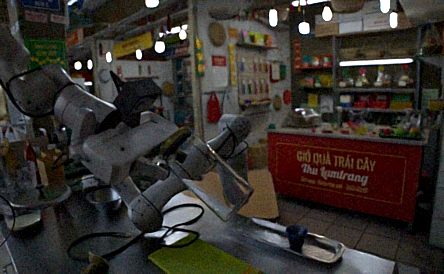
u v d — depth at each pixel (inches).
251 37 162.13
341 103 174.88
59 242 29.46
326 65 180.26
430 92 148.42
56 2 65.12
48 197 27.59
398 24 140.59
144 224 28.41
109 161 13.25
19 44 17.05
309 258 25.20
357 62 162.20
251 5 170.26
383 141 83.20
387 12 142.91
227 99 153.42
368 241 81.03
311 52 196.01
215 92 146.79
